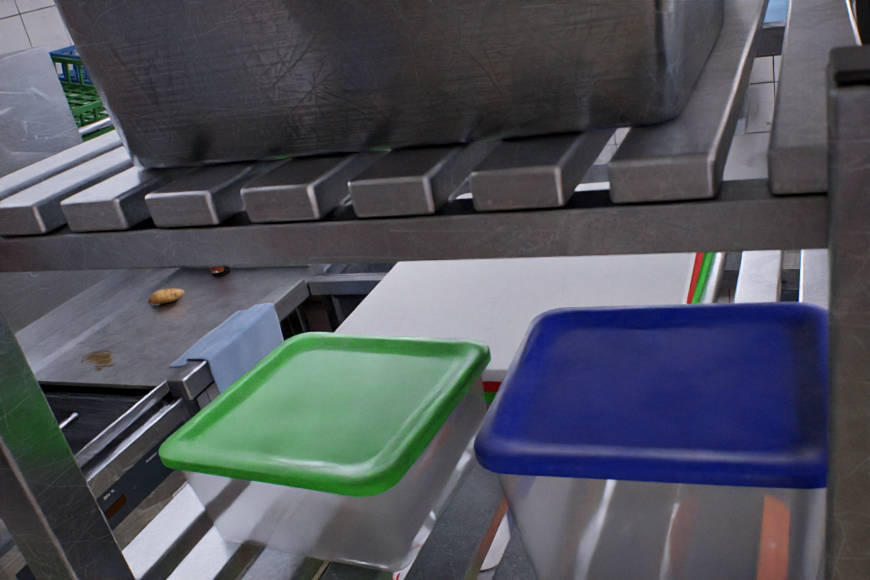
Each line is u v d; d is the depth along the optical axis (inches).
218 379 89.48
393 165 14.14
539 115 13.70
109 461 77.09
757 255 33.07
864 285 10.00
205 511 24.61
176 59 15.55
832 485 11.51
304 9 14.11
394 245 14.04
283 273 110.24
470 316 29.52
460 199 14.07
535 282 31.11
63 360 97.60
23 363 19.08
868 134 9.16
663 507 20.97
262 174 16.42
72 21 15.88
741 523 19.95
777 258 32.49
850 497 11.49
